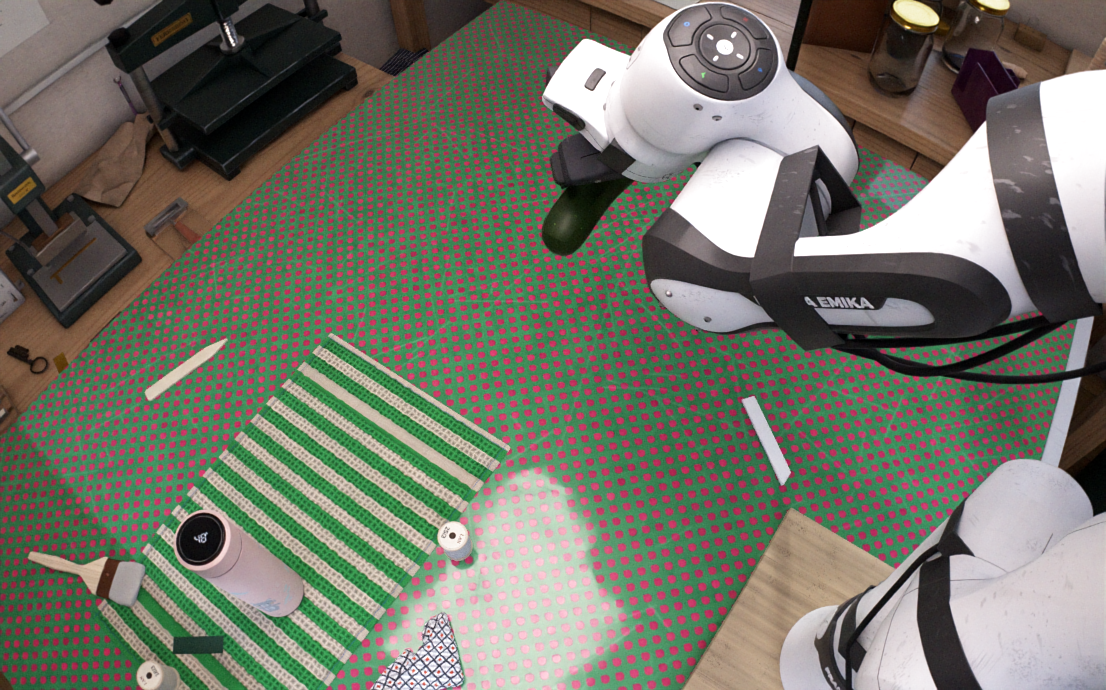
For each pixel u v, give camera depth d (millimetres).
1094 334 1741
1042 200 266
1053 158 260
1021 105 283
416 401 956
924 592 447
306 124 1440
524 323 1024
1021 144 273
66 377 982
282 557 841
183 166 1349
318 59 1486
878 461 903
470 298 1048
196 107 1277
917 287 316
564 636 795
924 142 1188
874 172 1187
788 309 392
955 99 1236
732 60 401
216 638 783
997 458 899
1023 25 1359
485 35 1403
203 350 1000
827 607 776
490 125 1250
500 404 956
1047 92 275
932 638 409
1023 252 280
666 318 1026
